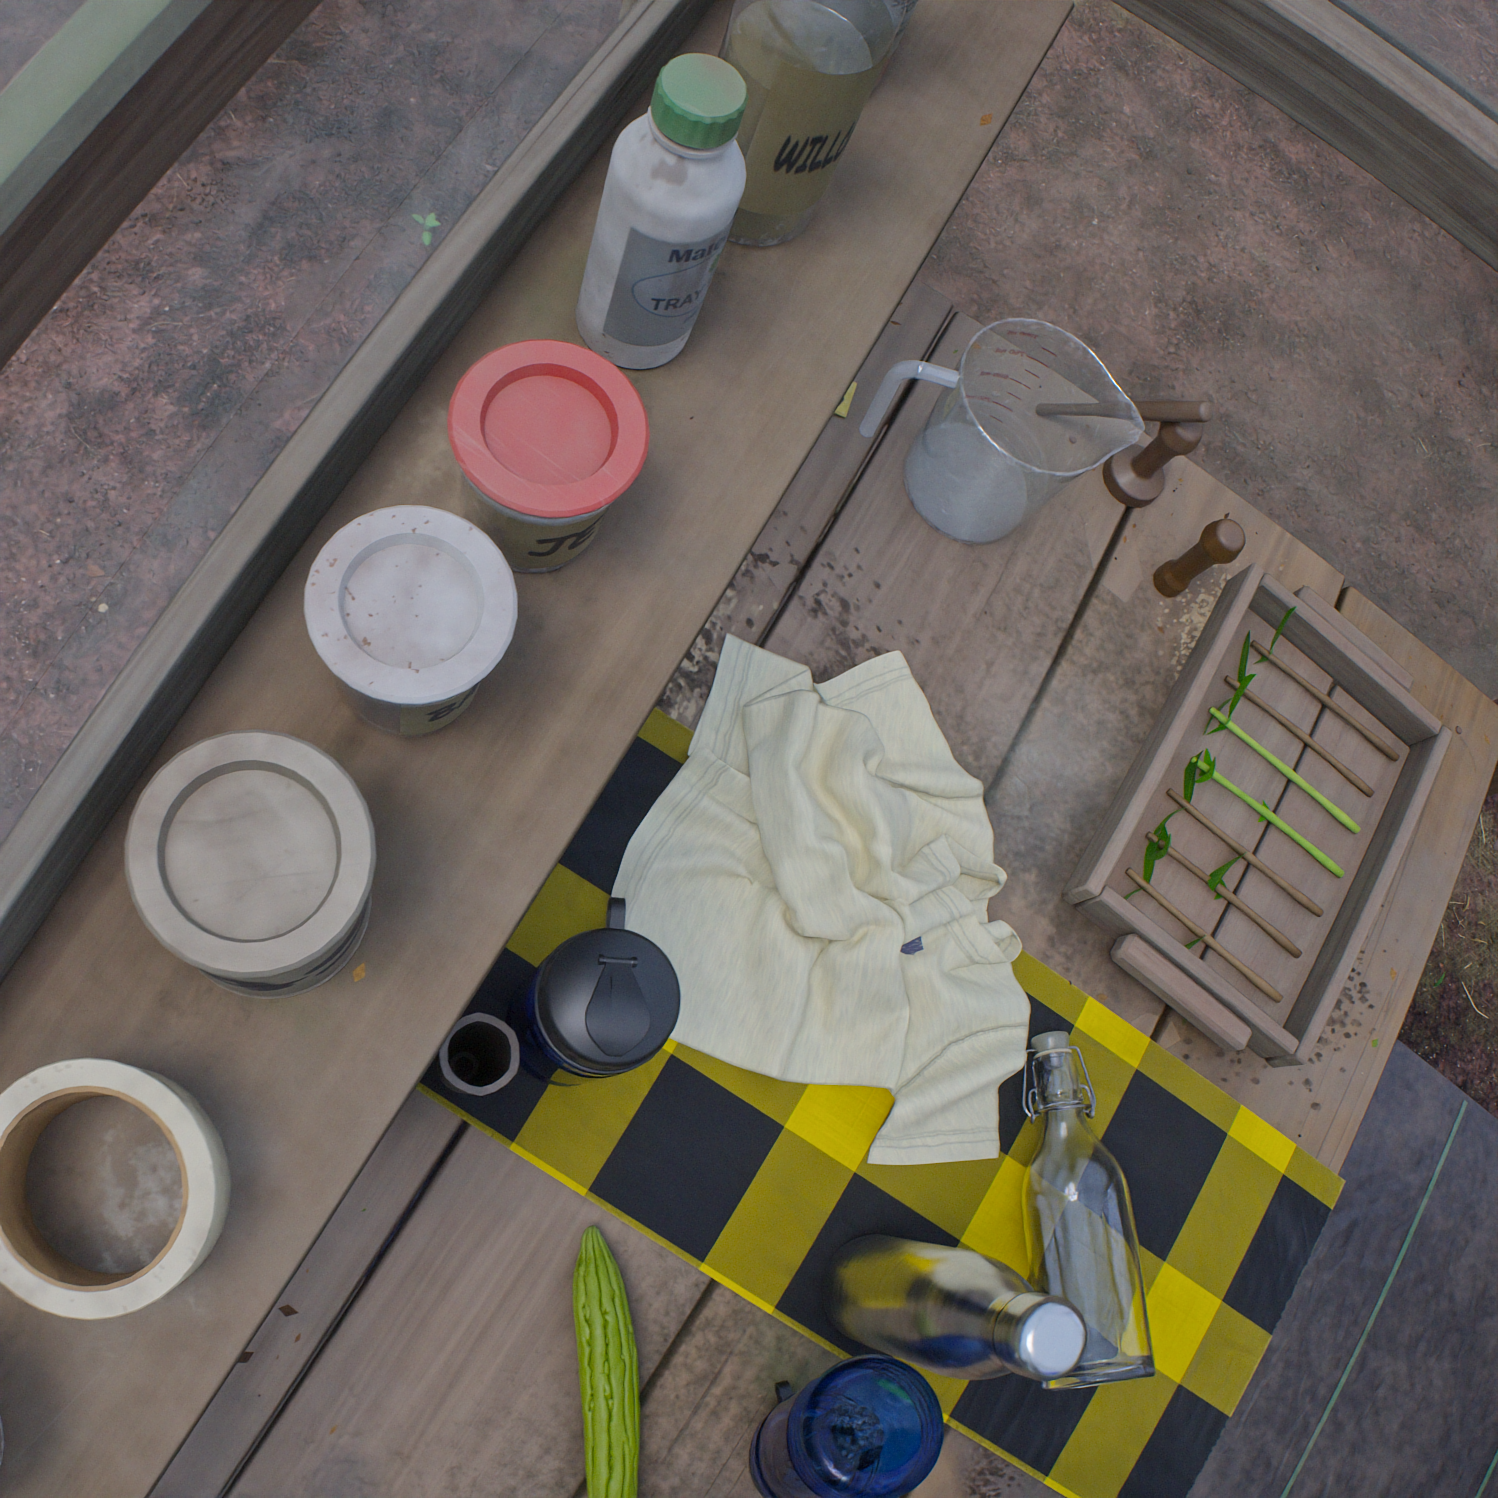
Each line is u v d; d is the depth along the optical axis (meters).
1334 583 0.935
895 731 0.911
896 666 0.909
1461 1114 1.659
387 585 0.506
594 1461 0.816
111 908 0.563
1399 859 0.862
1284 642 0.919
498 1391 0.852
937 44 0.632
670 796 0.891
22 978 0.559
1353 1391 1.605
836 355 0.601
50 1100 0.508
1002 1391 0.847
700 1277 0.862
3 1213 0.506
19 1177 0.537
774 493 0.590
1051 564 0.934
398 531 0.503
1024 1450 0.841
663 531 0.587
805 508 0.939
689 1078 0.879
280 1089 0.553
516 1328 0.858
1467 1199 1.642
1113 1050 0.881
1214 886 0.873
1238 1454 1.596
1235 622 0.887
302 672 0.578
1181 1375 0.847
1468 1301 1.621
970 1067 0.860
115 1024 0.556
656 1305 0.860
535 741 0.573
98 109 0.411
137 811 0.472
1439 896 0.898
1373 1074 0.879
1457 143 0.670
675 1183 0.869
